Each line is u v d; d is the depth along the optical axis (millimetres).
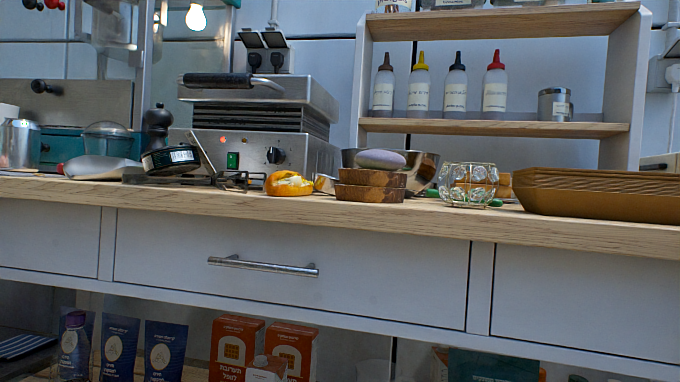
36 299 1515
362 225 489
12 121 806
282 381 836
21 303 1531
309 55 1267
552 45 1103
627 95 884
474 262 495
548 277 475
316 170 753
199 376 1185
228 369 1088
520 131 954
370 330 525
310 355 1033
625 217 479
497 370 844
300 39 1295
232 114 764
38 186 605
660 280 449
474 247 495
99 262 625
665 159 815
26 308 1525
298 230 549
